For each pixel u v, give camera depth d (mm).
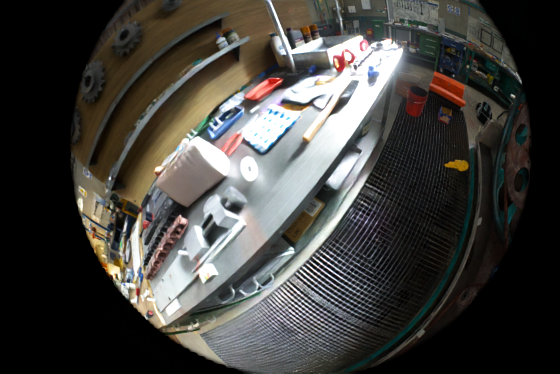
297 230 718
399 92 1466
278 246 514
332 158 259
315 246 825
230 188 224
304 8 656
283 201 234
